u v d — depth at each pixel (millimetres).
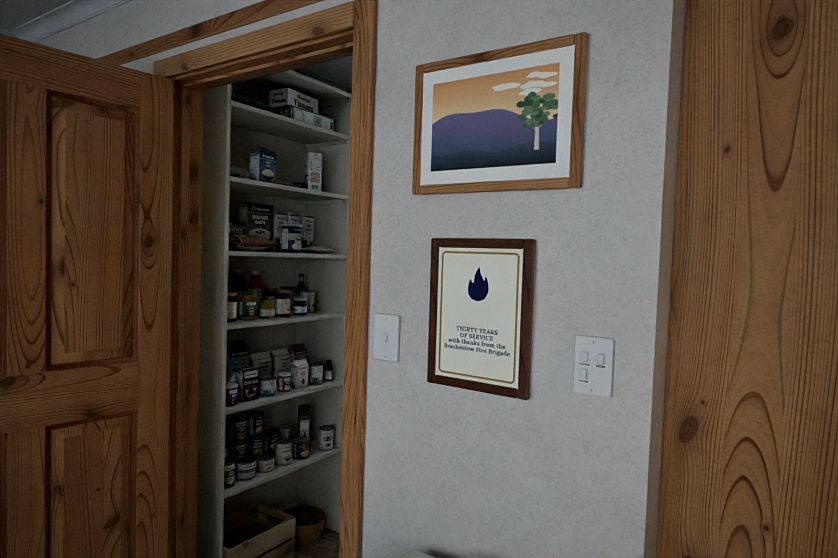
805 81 986
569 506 1114
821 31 972
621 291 1050
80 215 1651
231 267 2584
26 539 1590
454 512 1267
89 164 1662
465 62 1207
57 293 1623
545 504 1143
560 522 1125
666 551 1130
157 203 1817
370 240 1392
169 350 1874
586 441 1093
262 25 1603
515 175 1152
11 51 1501
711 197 1073
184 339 1951
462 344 1230
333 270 2854
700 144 1082
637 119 1028
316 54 1540
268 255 2383
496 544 1208
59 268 1622
